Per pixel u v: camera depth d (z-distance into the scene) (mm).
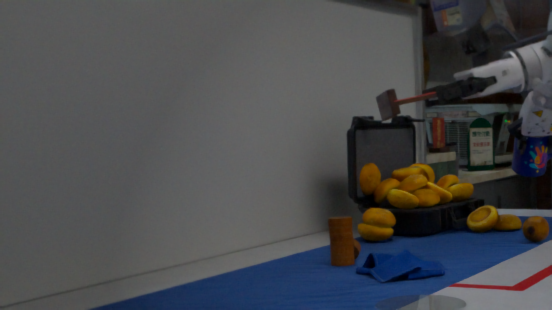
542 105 1791
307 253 1714
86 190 1408
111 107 1446
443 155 2921
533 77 1558
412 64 2448
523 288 1329
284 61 1886
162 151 1561
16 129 1281
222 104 1705
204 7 1640
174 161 1591
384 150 2045
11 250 1285
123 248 1489
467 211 2089
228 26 1707
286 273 1501
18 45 1275
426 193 1953
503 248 1730
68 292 1378
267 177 1855
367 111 2231
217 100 1691
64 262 1376
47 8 1318
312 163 2011
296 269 1539
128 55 1473
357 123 1931
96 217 1430
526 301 1237
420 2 3799
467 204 2058
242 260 1658
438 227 1904
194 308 1235
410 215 1907
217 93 1689
